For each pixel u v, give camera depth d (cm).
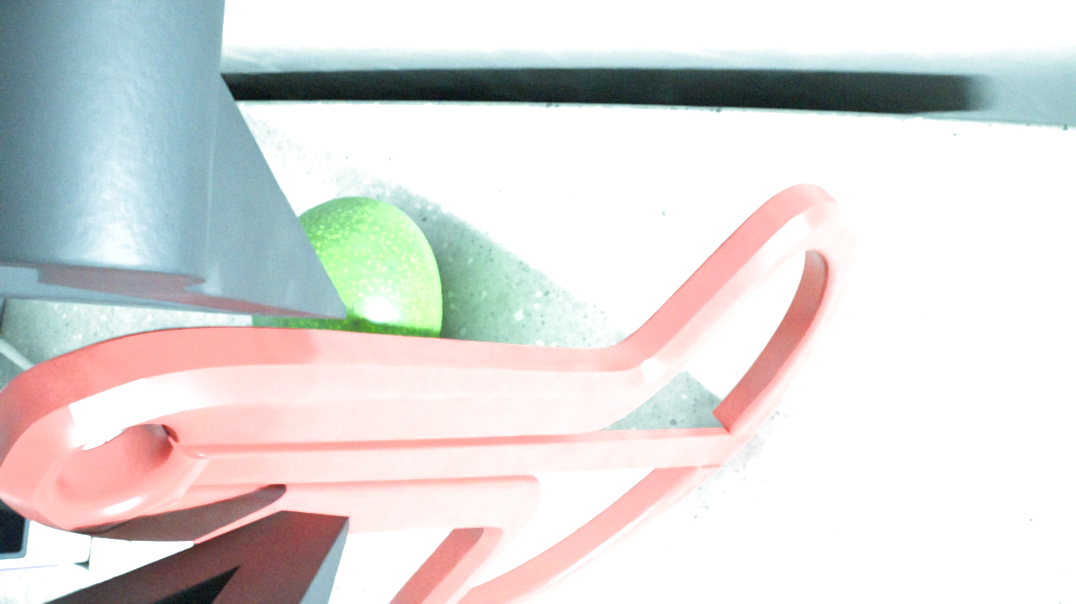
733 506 29.9
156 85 5.0
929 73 30.6
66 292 8.8
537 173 35.0
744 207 31.0
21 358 48.2
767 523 29.3
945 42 27.6
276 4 35.0
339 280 30.7
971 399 26.8
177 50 5.1
